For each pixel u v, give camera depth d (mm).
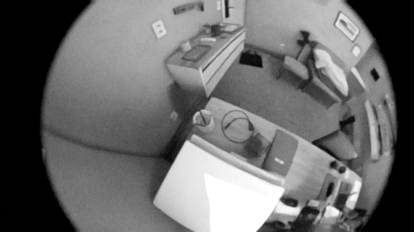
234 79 1536
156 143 931
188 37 639
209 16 632
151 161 799
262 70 1587
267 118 1298
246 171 309
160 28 380
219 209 253
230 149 479
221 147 485
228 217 241
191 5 387
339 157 406
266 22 1111
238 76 1554
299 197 358
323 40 702
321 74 908
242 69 1606
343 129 1102
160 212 297
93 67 171
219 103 560
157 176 617
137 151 702
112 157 396
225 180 285
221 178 288
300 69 1097
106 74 264
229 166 298
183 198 270
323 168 386
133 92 492
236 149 478
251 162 453
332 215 215
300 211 320
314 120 1234
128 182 338
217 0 512
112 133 428
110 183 229
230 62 925
